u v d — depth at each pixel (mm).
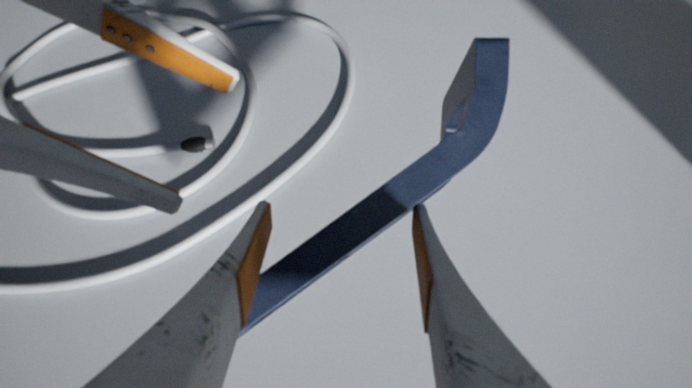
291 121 427
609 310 321
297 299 344
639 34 445
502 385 106
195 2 523
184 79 465
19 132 159
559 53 441
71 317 351
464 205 370
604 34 449
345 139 412
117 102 457
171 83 464
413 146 402
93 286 362
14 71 480
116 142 432
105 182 172
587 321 319
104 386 104
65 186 412
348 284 346
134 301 353
